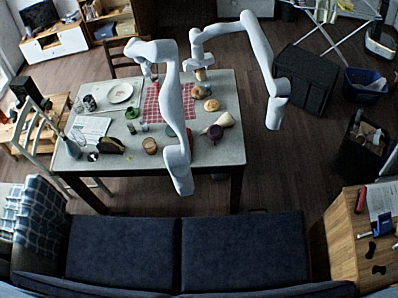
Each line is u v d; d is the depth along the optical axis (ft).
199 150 4.691
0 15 8.951
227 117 4.743
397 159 4.366
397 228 3.224
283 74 7.681
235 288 4.197
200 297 3.014
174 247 4.743
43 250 4.905
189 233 4.867
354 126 5.751
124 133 5.063
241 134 4.807
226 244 4.690
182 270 4.488
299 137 7.558
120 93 5.686
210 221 4.972
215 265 4.462
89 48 11.386
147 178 7.236
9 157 8.155
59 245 5.627
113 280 4.379
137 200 6.878
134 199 6.901
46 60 11.564
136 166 4.614
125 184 7.180
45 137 6.666
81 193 5.612
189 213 6.567
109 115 5.381
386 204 3.674
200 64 4.983
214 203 6.664
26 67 11.649
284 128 7.790
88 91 5.920
